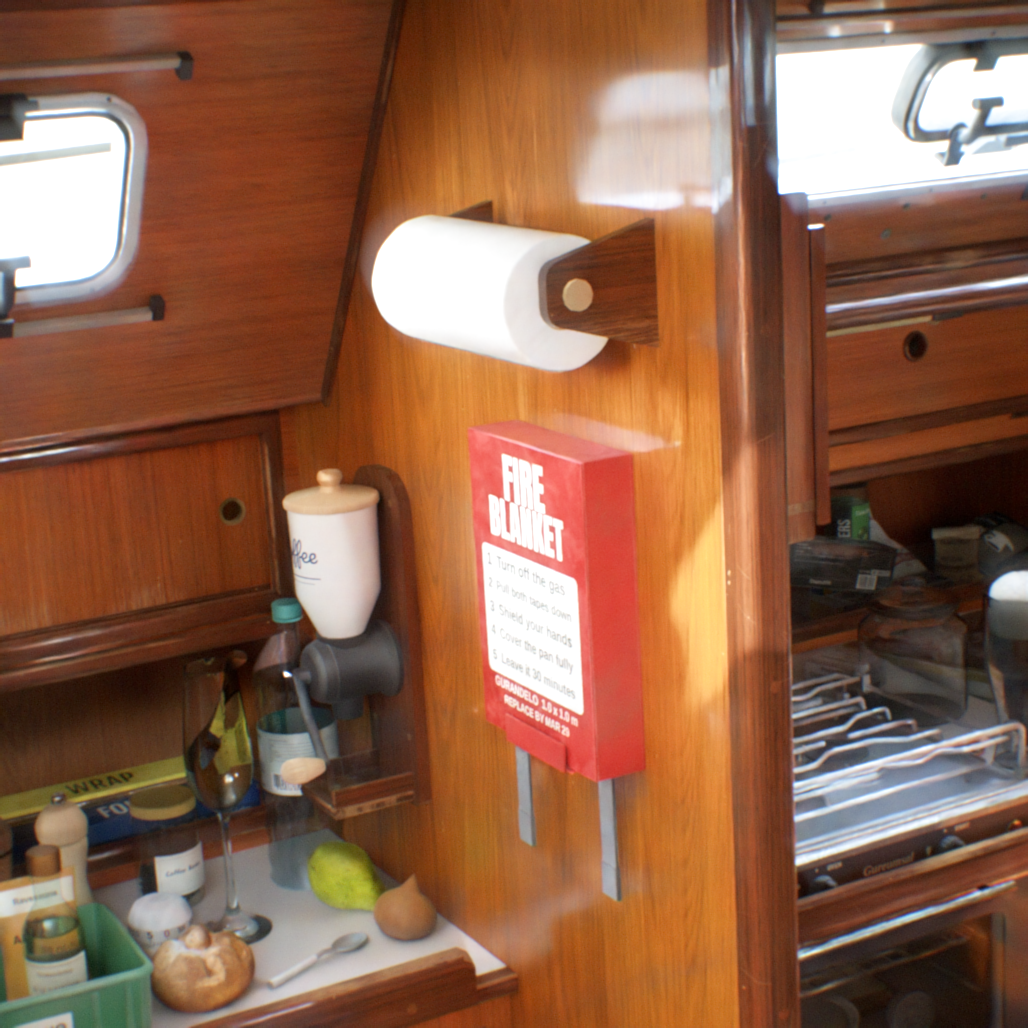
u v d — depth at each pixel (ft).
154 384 6.678
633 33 5.018
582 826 5.957
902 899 6.818
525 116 5.548
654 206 5.067
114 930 6.408
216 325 6.629
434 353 6.279
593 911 5.987
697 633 5.229
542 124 5.476
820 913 6.648
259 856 7.530
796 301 5.440
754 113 4.668
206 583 7.401
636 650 5.480
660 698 5.445
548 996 6.345
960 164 7.687
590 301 5.016
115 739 8.276
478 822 6.577
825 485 5.608
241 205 6.340
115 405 6.662
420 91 6.064
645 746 5.558
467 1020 6.522
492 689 5.951
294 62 6.066
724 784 5.238
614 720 5.488
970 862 6.942
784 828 5.121
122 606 7.258
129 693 8.268
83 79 5.770
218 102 6.037
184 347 6.630
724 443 4.916
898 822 7.205
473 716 6.475
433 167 6.074
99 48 5.726
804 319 5.465
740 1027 5.310
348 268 6.686
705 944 5.458
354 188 6.505
